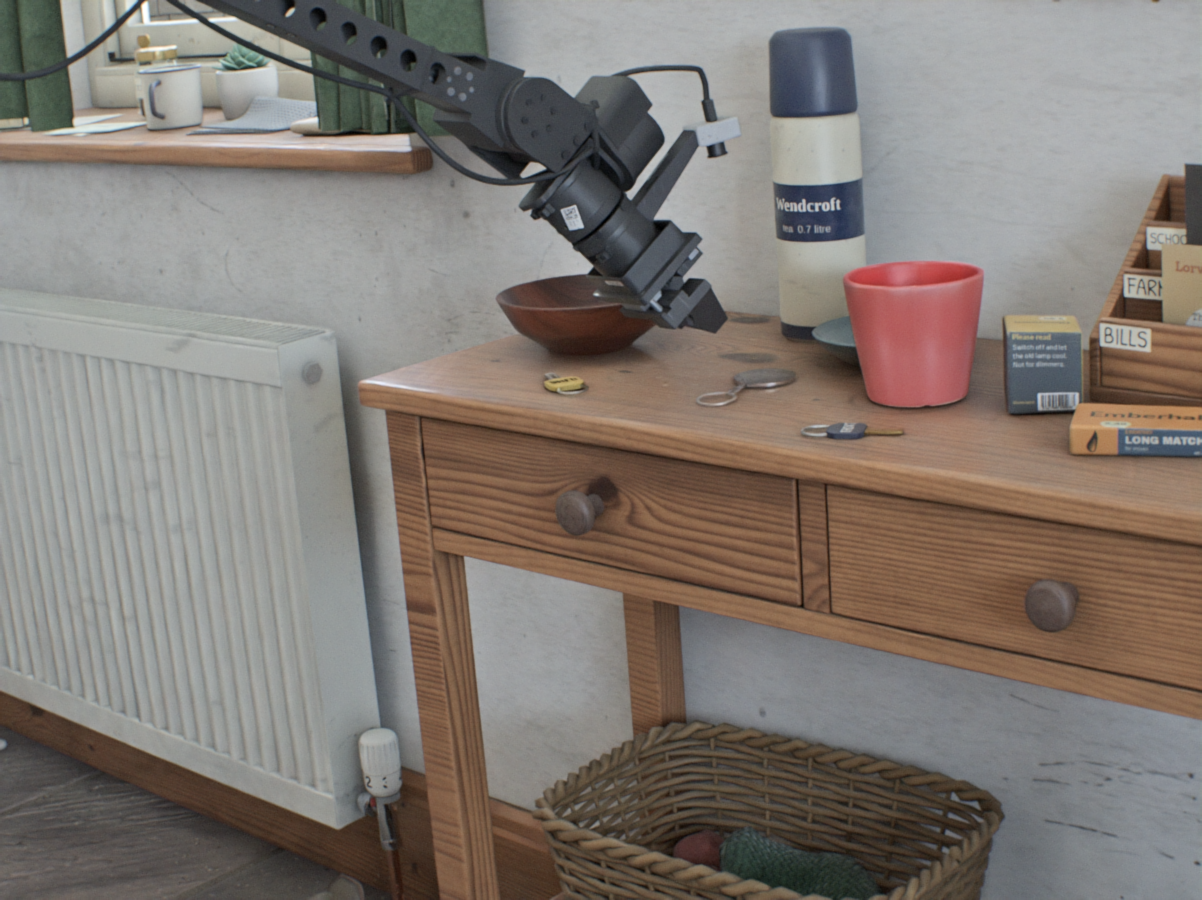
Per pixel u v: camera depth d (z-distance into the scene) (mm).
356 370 2258
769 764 1879
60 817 2713
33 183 2630
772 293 1828
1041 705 1738
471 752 1767
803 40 1629
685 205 1872
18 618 2724
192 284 2433
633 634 1968
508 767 2254
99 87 2983
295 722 2314
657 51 1847
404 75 1366
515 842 2249
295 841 2557
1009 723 1766
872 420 1443
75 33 3008
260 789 2402
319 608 2247
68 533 2573
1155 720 1660
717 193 1842
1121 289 1452
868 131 1712
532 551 1617
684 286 1503
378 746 2262
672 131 1859
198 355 2259
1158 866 1693
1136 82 1527
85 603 2578
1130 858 1711
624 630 2070
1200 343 1376
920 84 1663
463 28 1936
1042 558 1284
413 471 1685
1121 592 1249
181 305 2460
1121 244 1573
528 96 1420
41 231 2644
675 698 1986
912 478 1323
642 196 1513
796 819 1864
